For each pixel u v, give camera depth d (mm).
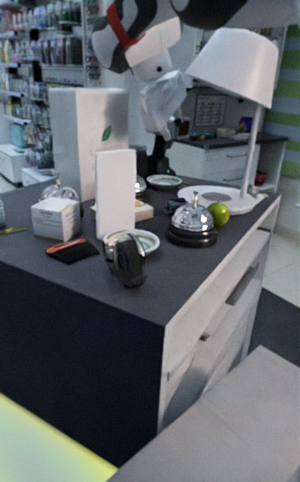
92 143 806
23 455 808
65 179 848
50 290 527
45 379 628
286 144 2993
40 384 643
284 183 3117
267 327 2035
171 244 647
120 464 601
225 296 700
